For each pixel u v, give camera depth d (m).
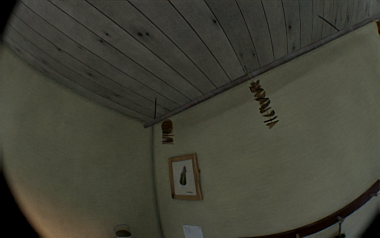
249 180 0.497
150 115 0.941
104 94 0.634
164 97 0.771
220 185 0.560
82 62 0.407
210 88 0.767
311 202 0.275
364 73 0.264
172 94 0.759
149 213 0.600
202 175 0.638
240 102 0.704
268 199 0.403
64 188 0.254
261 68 0.426
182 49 0.500
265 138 0.546
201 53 0.534
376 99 0.183
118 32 0.363
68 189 0.272
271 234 0.289
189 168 0.693
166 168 0.794
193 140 0.774
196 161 0.691
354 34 0.316
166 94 0.749
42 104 0.299
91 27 0.298
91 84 0.538
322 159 0.338
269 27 0.437
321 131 0.390
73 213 0.208
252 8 0.363
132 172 0.692
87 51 0.374
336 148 0.310
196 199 0.568
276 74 0.637
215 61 0.586
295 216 0.283
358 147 0.221
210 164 0.644
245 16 0.394
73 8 0.196
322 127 0.393
